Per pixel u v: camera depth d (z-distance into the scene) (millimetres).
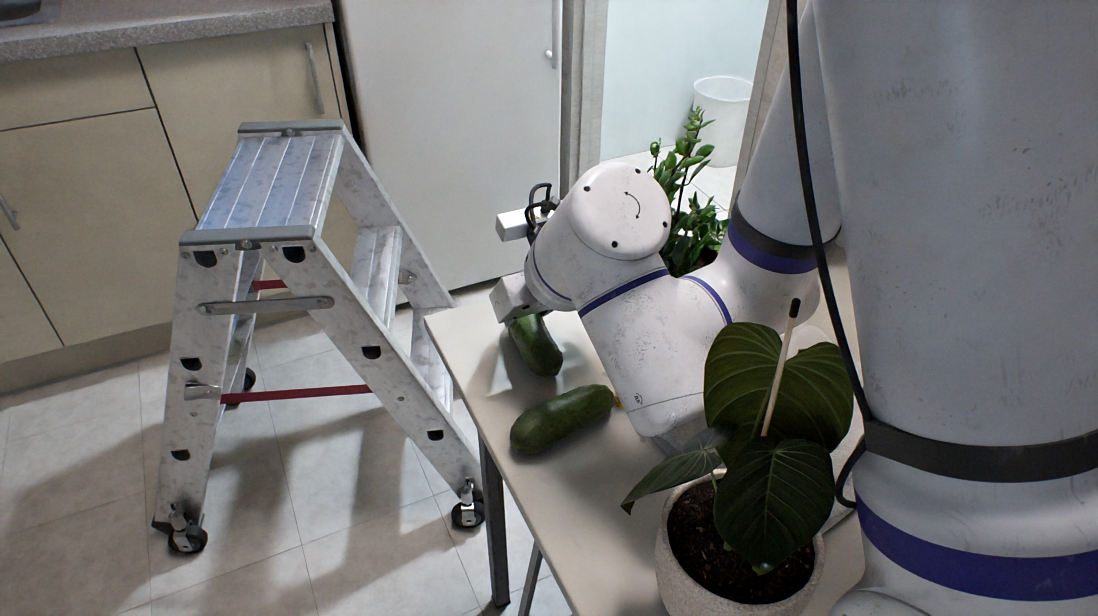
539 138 2022
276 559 1538
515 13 1777
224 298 1186
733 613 570
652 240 650
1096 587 361
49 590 1475
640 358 662
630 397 676
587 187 646
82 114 1534
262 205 1226
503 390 919
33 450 1751
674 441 824
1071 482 359
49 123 1520
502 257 2215
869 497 422
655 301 669
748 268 692
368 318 1248
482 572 1524
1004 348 343
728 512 547
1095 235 327
